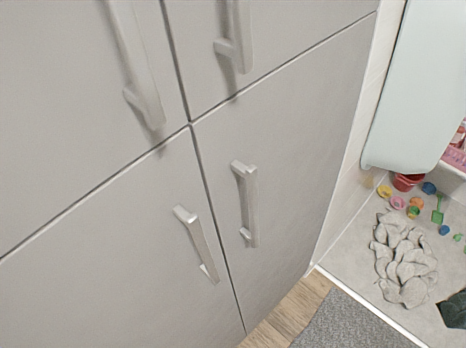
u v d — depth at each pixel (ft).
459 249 4.318
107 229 0.790
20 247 0.599
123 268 0.933
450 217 4.761
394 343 3.514
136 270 0.995
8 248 0.572
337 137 1.888
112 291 0.951
